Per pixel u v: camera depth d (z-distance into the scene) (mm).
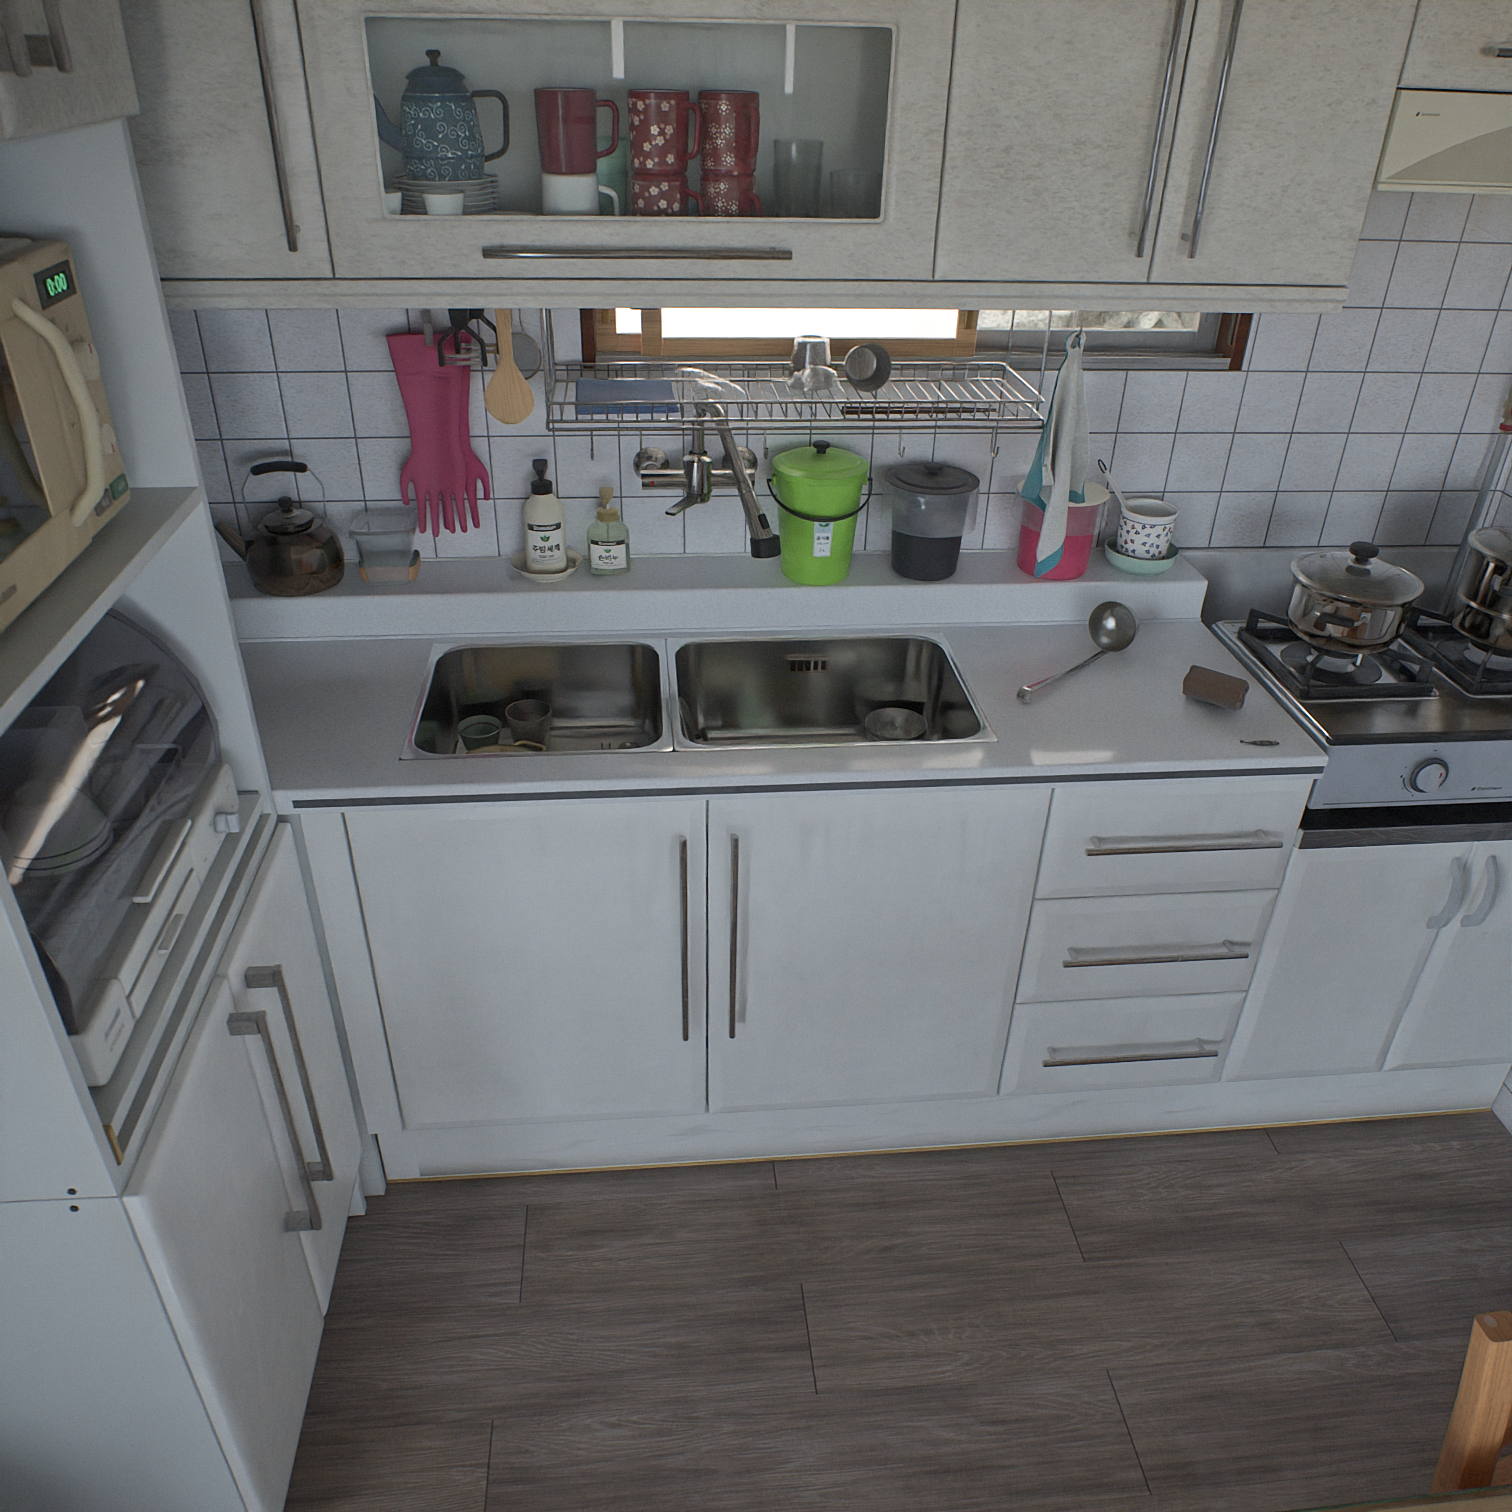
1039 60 1472
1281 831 1802
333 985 1808
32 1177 1059
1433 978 2001
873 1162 2143
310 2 1370
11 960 933
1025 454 2083
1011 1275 1953
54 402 1089
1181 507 2163
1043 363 1767
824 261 1573
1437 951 1972
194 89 1403
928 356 1986
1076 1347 1847
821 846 1734
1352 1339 1864
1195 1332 1871
